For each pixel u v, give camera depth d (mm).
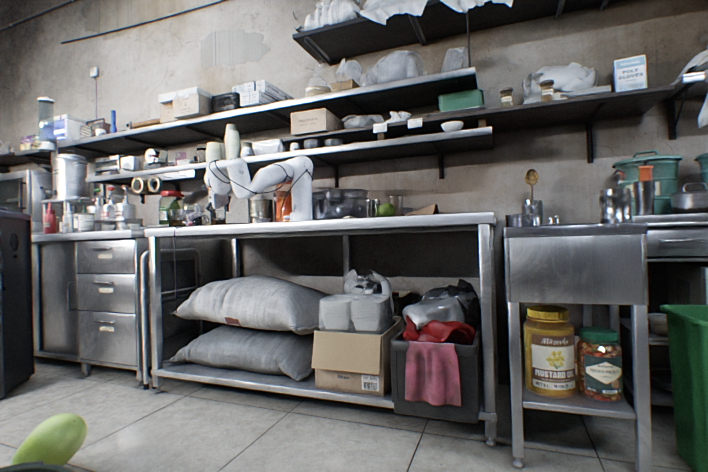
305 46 2155
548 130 1922
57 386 2058
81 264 2169
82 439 1243
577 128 1876
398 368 1372
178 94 2268
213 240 2564
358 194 1890
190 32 2761
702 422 1101
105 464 1311
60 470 962
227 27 2641
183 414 1688
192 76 2751
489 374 1357
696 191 1366
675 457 1244
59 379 2167
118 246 2061
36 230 2647
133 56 2967
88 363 2213
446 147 1960
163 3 2854
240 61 2597
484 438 1414
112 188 2418
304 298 1881
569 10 1871
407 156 2154
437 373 1295
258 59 2546
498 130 1985
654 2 1761
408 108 2171
